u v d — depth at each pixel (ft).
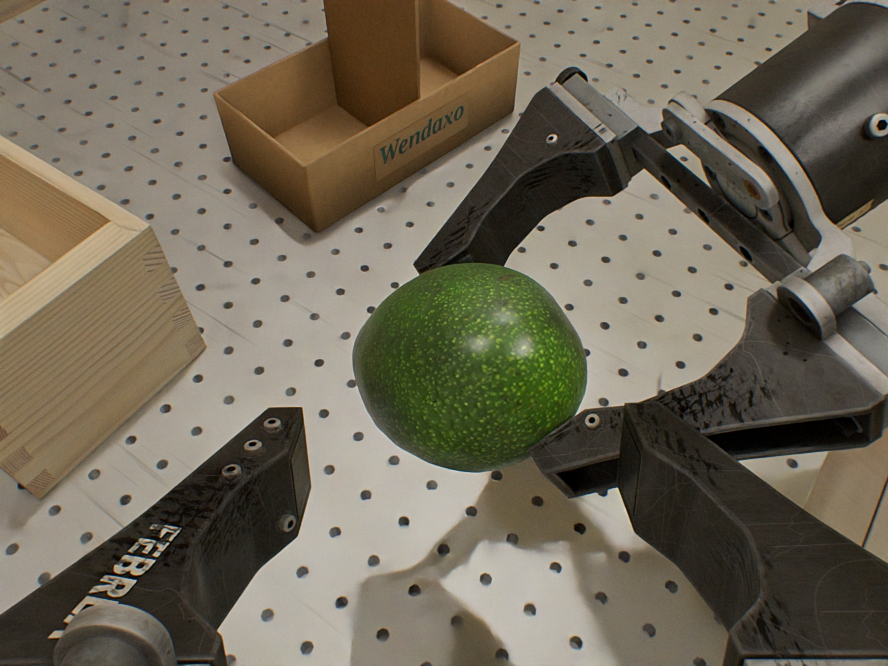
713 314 1.509
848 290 0.573
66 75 1.965
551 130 0.838
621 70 1.989
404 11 1.453
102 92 1.922
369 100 1.747
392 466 1.280
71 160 1.761
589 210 1.665
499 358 0.627
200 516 0.474
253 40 2.070
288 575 1.166
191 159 1.766
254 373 1.397
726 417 0.596
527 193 0.849
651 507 0.549
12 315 1.034
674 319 1.478
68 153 1.776
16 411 1.107
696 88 1.941
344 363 1.411
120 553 0.443
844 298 0.575
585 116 0.828
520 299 0.651
